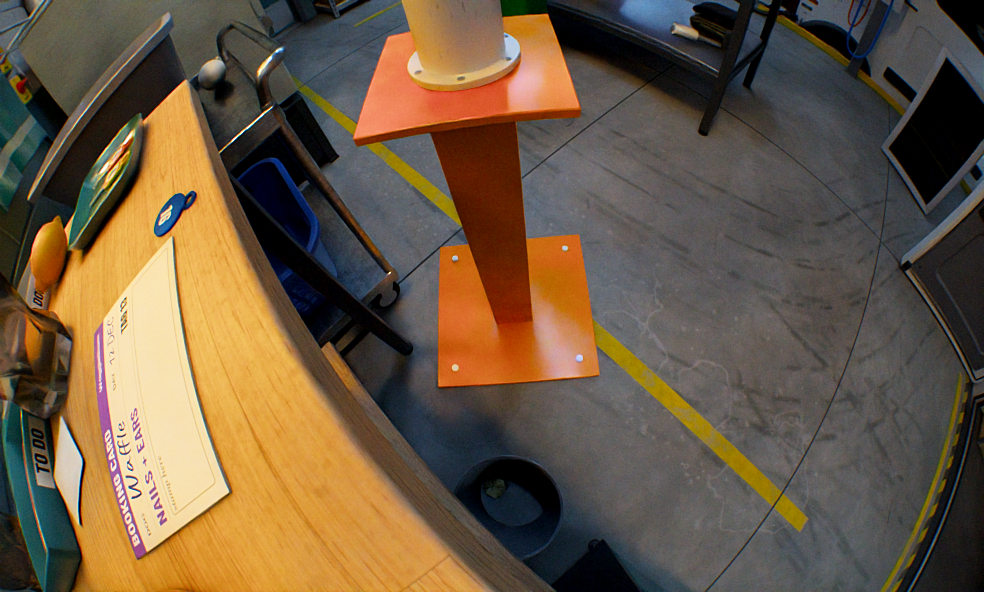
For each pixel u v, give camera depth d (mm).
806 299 950
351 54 1805
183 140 187
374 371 1014
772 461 776
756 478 766
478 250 649
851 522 618
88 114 210
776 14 967
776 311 951
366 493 90
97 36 351
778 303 960
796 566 615
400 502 90
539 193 1205
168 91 331
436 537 85
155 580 71
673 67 1468
